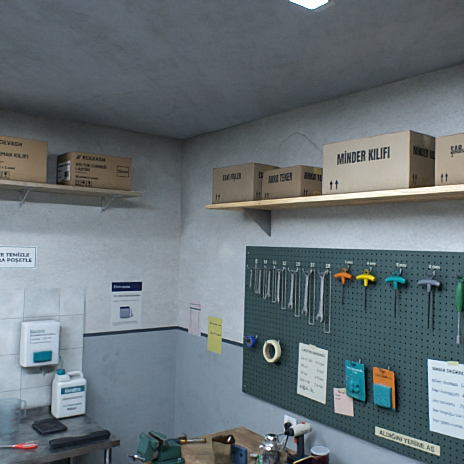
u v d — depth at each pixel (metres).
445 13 1.598
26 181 2.754
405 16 1.626
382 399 2.157
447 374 1.986
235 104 2.696
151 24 1.737
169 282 3.564
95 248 3.250
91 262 3.233
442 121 2.074
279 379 2.724
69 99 2.687
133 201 3.408
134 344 3.402
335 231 2.494
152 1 1.572
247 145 3.061
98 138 3.269
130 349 3.385
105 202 3.292
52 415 3.021
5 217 2.934
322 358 2.492
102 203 3.274
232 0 1.551
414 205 2.159
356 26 1.709
